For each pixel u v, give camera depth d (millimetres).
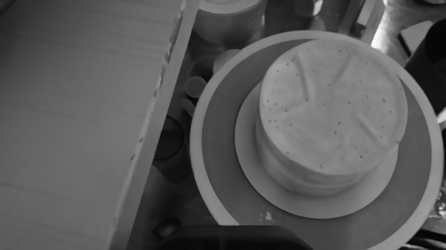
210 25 688
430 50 658
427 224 625
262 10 701
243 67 548
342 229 470
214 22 675
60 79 139
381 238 465
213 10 642
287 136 404
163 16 146
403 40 731
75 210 123
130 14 147
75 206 123
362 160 392
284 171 434
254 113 521
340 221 473
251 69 547
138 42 142
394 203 478
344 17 754
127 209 128
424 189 482
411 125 510
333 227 471
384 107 411
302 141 402
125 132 131
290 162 401
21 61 142
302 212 475
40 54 142
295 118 411
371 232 468
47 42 144
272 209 481
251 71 546
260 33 755
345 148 397
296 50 436
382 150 394
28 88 138
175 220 608
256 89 532
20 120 134
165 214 646
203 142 514
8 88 138
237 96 534
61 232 121
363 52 432
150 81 137
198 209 647
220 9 644
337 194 478
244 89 537
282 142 401
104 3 149
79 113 134
